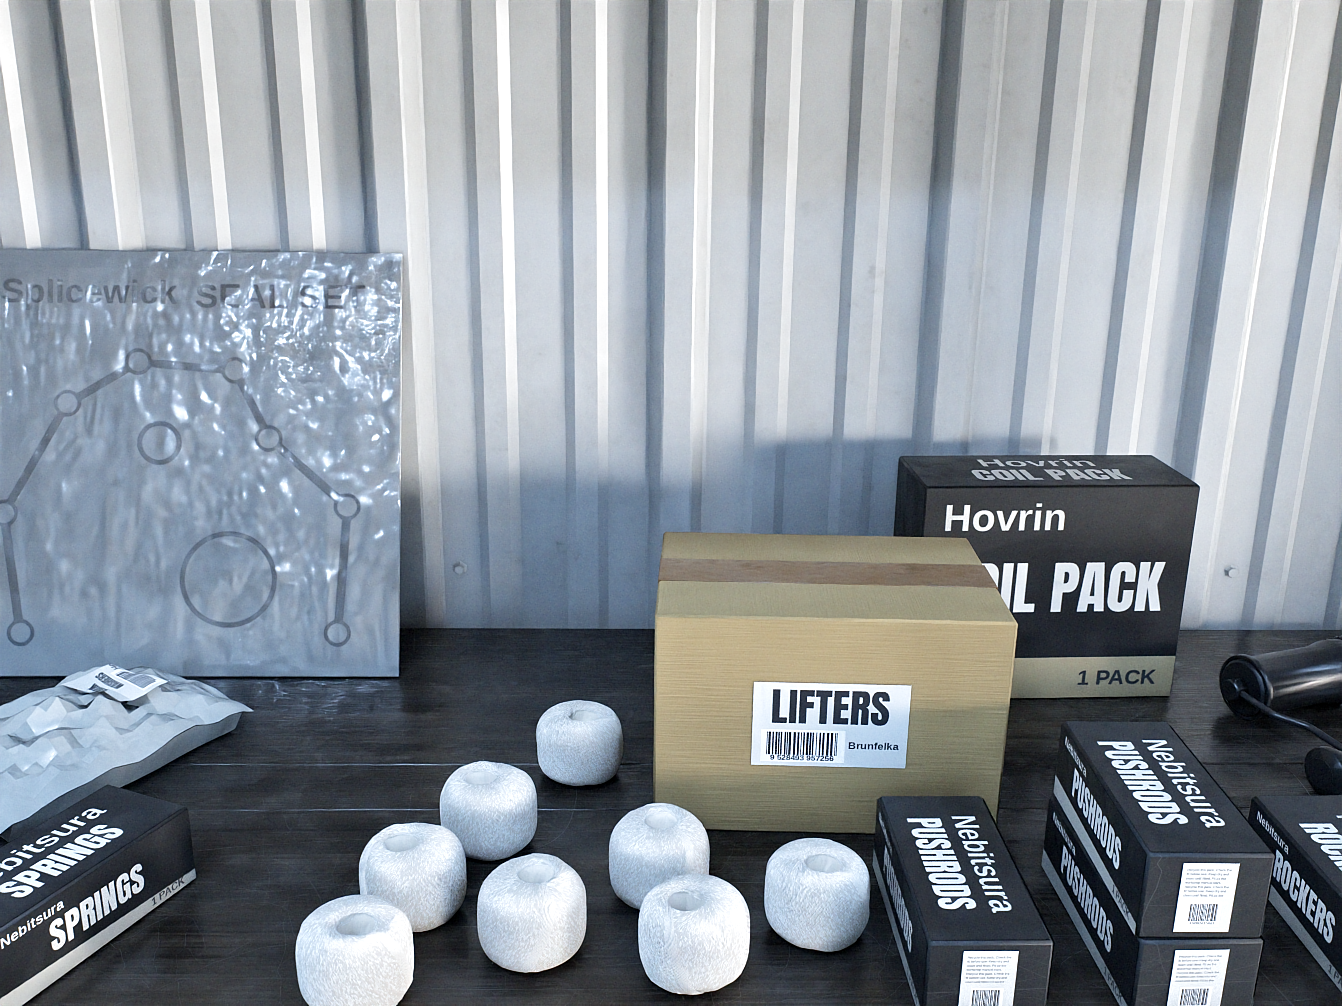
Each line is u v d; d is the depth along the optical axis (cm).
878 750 90.2
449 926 81.6
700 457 125.7
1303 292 122.2
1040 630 111.9
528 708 110.9
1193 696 114.9
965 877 77.8
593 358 122.2
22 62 113.5
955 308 120.2
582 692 114.1
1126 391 124.5
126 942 79.6
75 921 76.7
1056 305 121.8
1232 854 70.8
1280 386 125.3
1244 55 114.7
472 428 124.7
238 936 80.3
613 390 123.9
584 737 96.3
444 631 126.7
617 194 118.2
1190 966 72.6
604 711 99.1
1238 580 131.6
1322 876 78.7
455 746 104.2
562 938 76.3
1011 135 117.5
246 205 117.7
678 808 85.3
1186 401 125.2
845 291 121.2
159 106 114.9
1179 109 117.2
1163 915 71.9
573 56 113.8
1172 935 72.3
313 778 99.1
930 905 75.0
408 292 118.5
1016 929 72.9
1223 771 102.0
